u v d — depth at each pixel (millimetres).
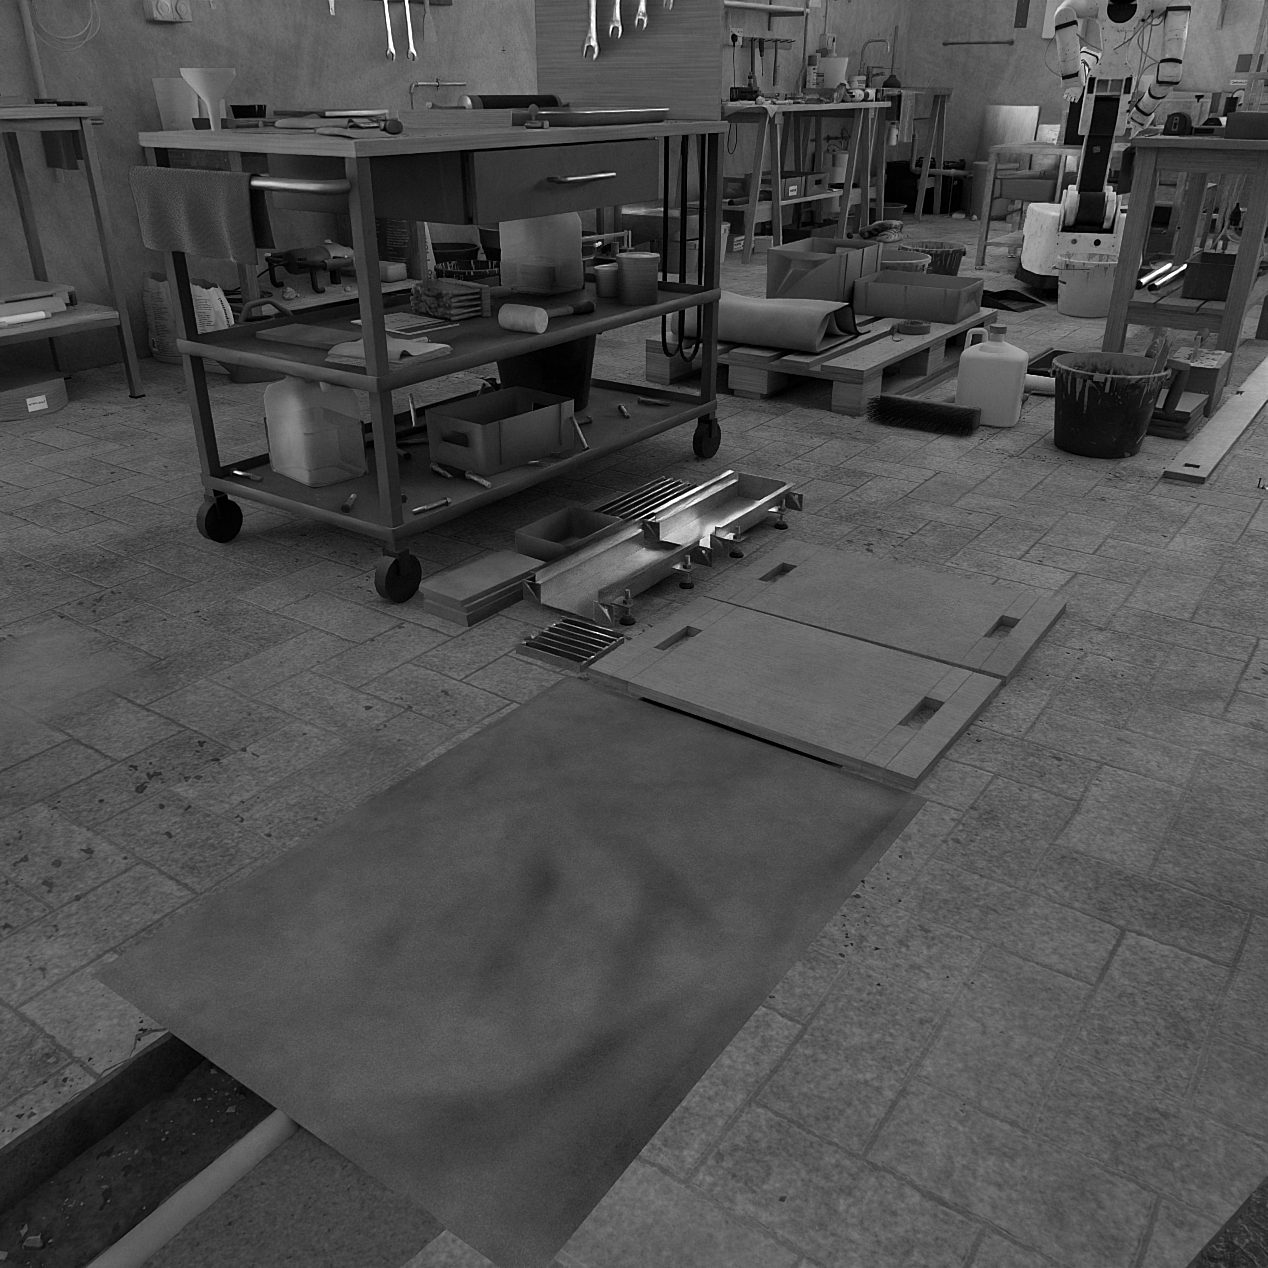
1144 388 2981
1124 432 3046
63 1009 1265
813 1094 1158
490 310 2689
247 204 1968
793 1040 1223
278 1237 1020
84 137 3335
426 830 1557
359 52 4653
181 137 2103
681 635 2096
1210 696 1903
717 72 2693
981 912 1411
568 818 1582
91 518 2677
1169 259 6196
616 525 2440
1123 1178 1070
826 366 3477
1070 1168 1079
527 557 2310
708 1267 990
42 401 3476
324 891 1440
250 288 3938
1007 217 8106
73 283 3933
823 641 2043
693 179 6842
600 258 5468
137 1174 1155
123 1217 1111
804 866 1485
